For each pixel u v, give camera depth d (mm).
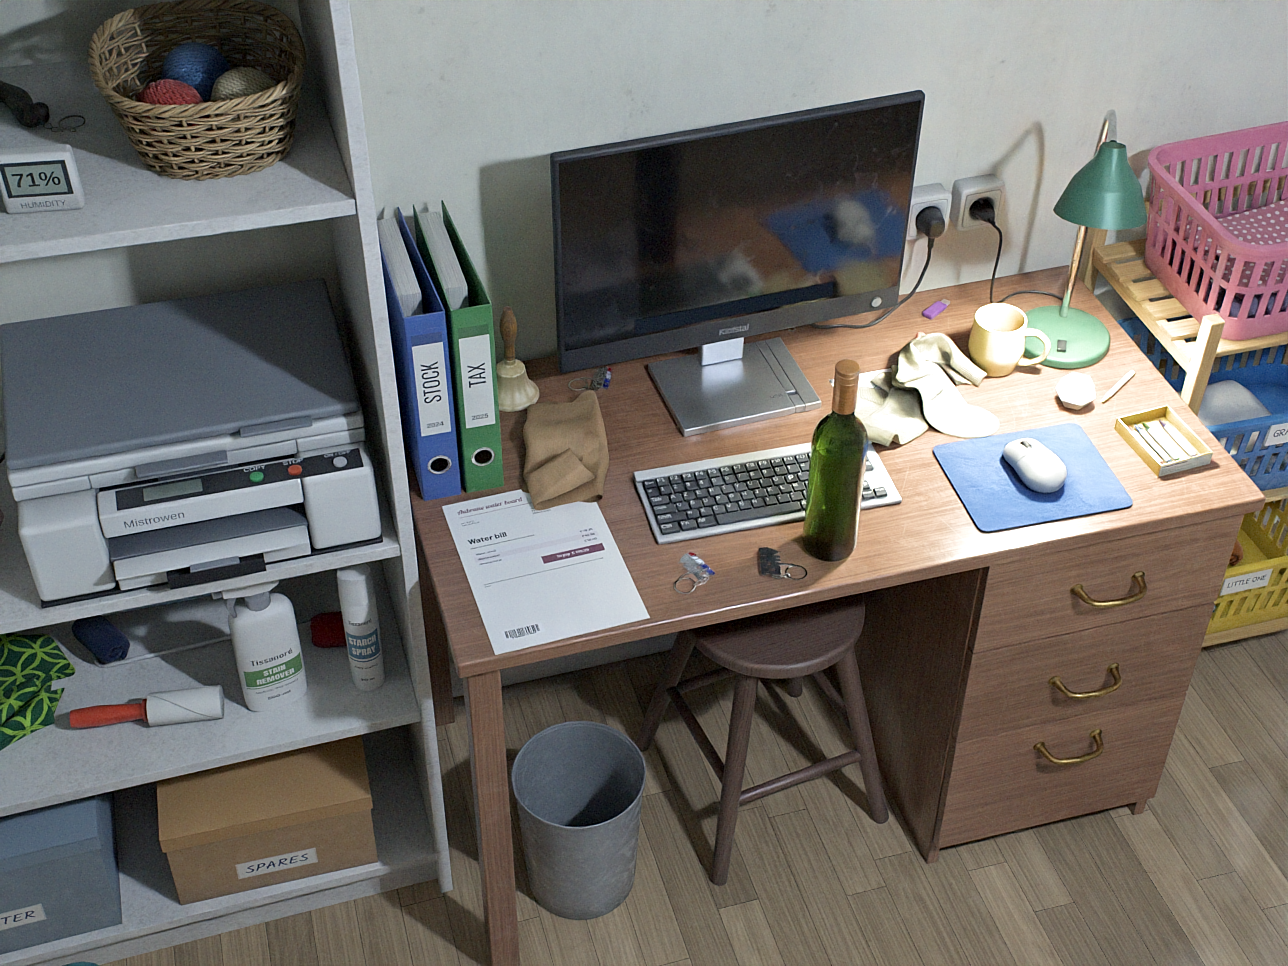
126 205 1944
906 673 2804
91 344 2308
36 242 1888
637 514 2422
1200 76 2737
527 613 2275
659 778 3015
